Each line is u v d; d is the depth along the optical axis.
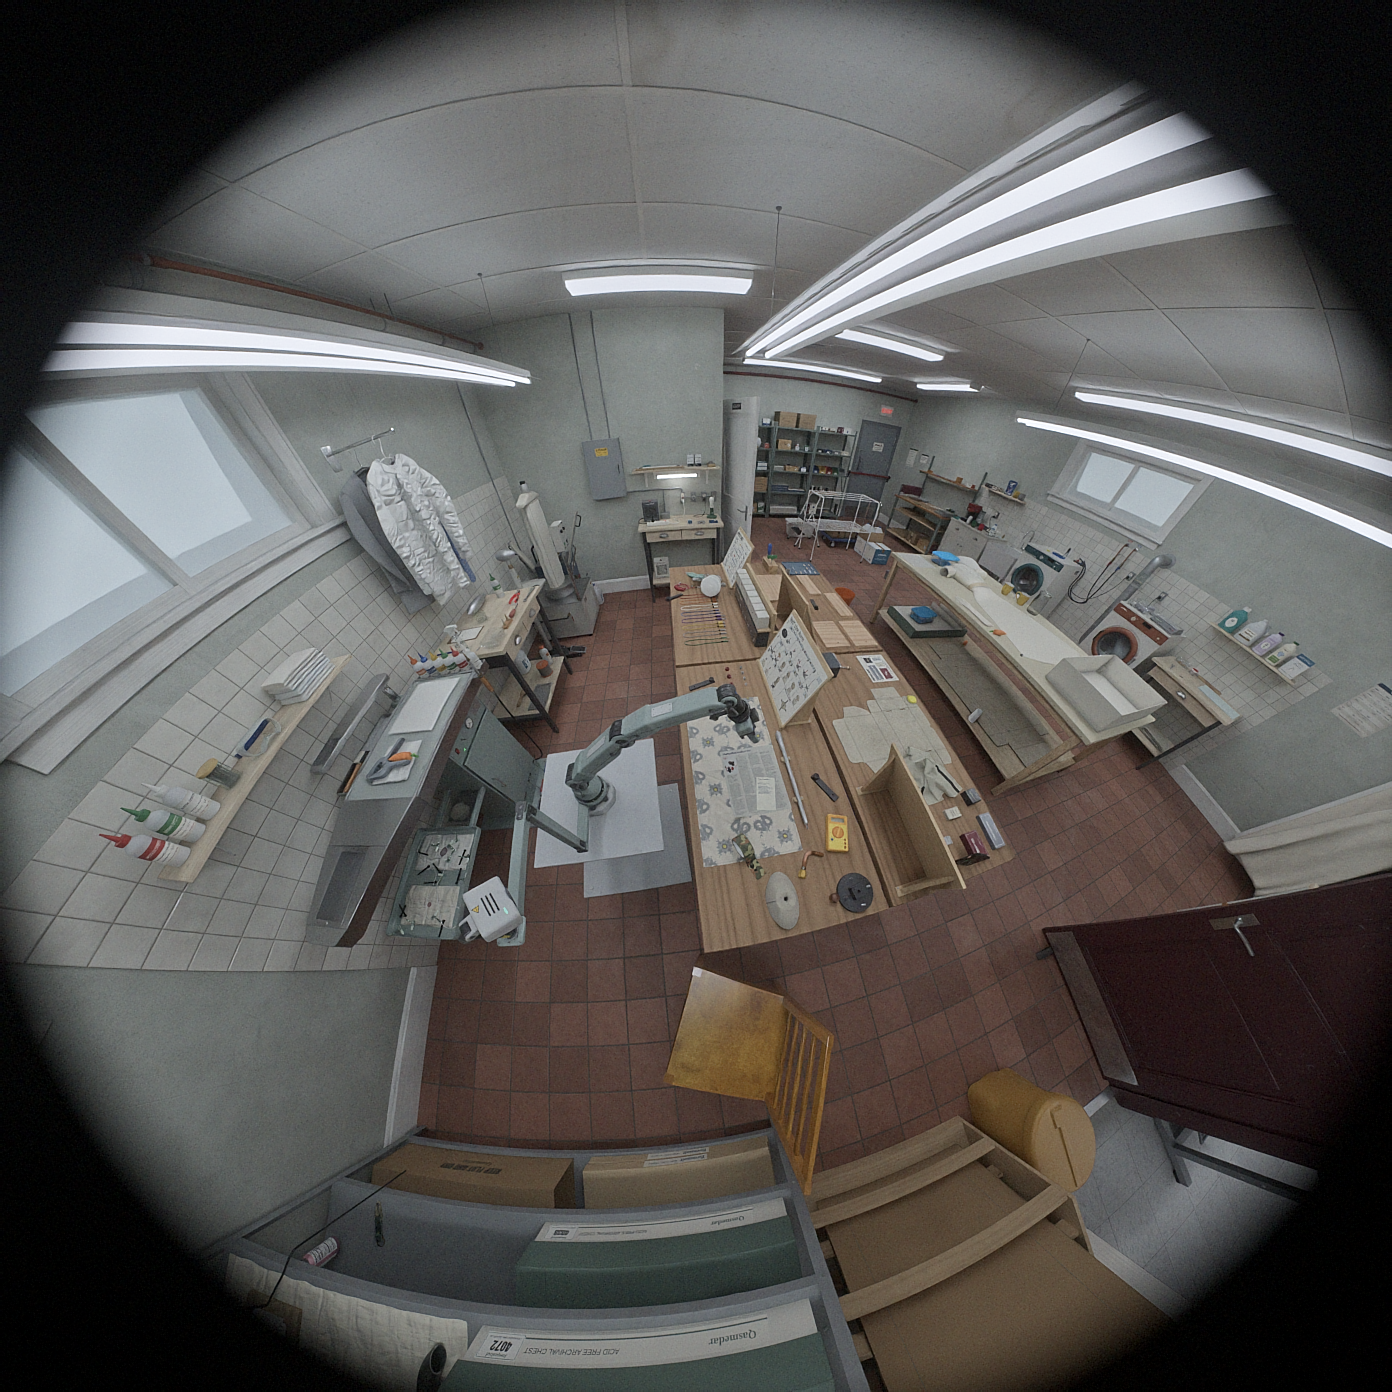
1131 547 2.004
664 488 2.739
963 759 2.087
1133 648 1.896
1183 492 1.450
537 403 1.920
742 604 1.727
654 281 1.071
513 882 0.548
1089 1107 0.673
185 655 0.409
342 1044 0.606
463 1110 0.779
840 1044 1.058
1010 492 3.156
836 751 1.159
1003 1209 0.389
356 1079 0.590
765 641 1.539
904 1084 0.915
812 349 2.458
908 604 3.608
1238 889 1.120
